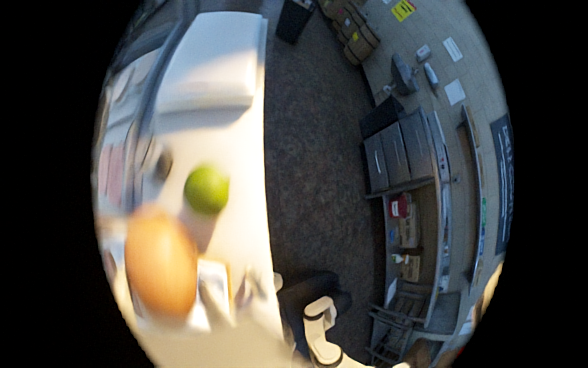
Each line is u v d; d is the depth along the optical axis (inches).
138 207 3.81
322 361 12.11
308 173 46.56
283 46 53.36
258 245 7.85
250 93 8.15
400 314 32.69
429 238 44.04
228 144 8.06
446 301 20.93
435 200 43.05
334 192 50.35
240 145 8.45
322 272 37.98
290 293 29.71
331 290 34.27
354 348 40.87
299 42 59.41
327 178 49.96
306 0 39.92
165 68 5.62
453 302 16.26
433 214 43.55
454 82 25.39
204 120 7.42
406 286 51.30
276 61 49.52
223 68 7.24
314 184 46.89
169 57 5.78
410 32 40.46
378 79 71.13
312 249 42.09
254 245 7.73
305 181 45.47
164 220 2.15
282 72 49.75
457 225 29.31
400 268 49.51
